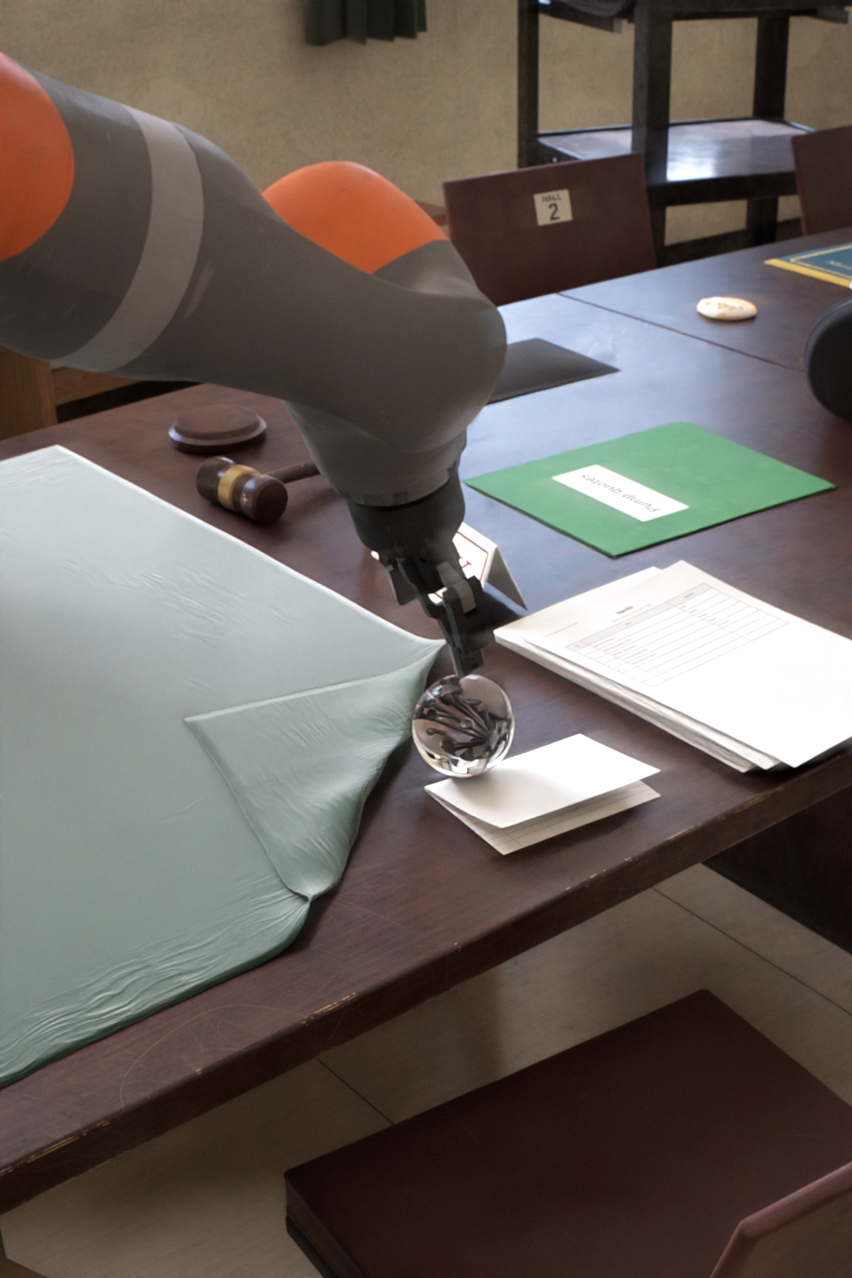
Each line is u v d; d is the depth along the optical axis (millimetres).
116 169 782
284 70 4000
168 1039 1110
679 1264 1287
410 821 1302
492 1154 1393
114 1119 1057
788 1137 1390
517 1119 1424
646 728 1398
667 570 1583
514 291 2768
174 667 1516
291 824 1298
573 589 1610
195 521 1775
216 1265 1964
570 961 2384
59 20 3615
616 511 1750
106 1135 1059
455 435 995
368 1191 1366
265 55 3950
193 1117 1098
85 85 3729
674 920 2449
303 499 1812
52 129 735
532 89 3643
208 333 863
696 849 1291
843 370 1905
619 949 2401
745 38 4794
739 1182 1352
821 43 4979
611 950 2400
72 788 1361
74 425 2034
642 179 2827
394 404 932
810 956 2368
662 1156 1381
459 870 1247
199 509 1803
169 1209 2038
